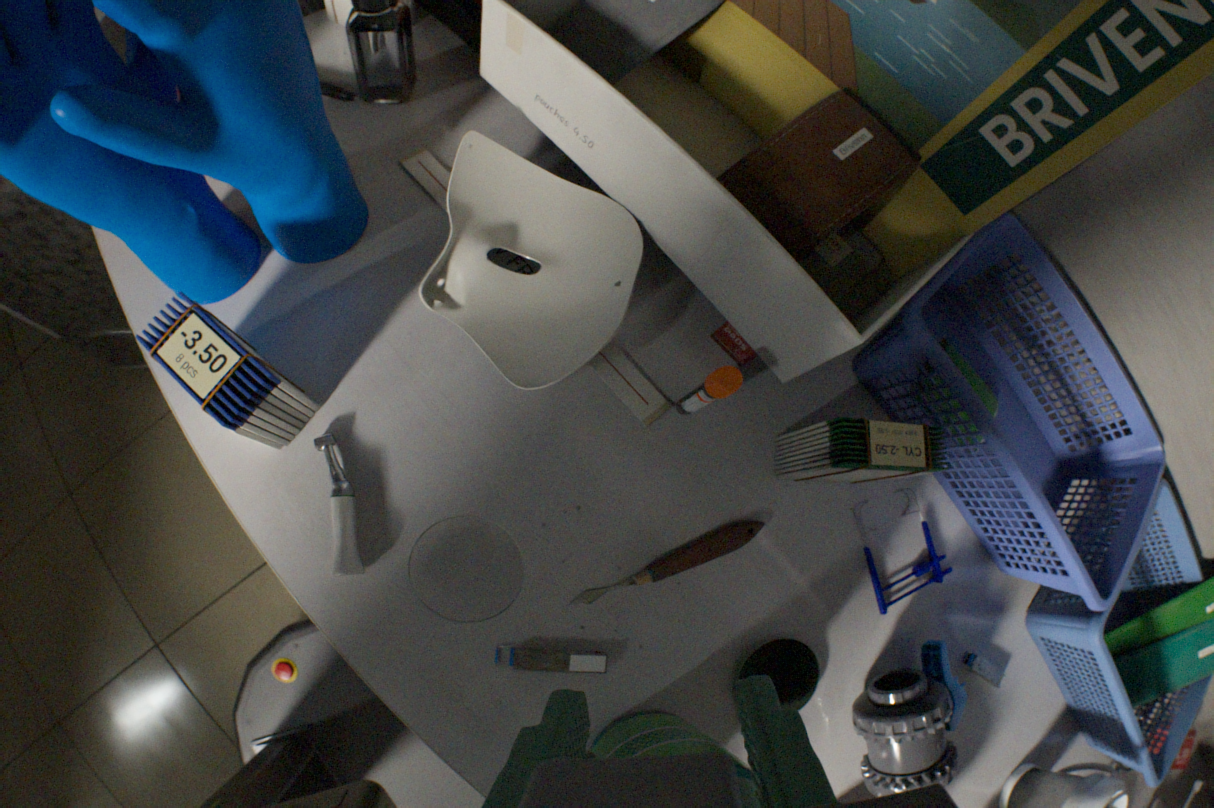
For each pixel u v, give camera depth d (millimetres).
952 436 340
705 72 379
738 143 384
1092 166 288
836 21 265
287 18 187
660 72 390
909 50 245
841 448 294
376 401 326
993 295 445
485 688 295
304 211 284
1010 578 391
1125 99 165
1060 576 313
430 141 380
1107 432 381
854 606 355
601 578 327
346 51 390
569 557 326
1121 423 390
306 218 292
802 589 351
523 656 297
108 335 804
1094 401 379
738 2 305
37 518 870
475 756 282
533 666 297
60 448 927
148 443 991
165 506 969
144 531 943
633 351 369
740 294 314
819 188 312
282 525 295
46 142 140
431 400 333
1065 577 308
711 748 237
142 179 201
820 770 98
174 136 174
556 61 285
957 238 312
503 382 346
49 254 504
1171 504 343
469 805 746
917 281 283
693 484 354
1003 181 257
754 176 321
